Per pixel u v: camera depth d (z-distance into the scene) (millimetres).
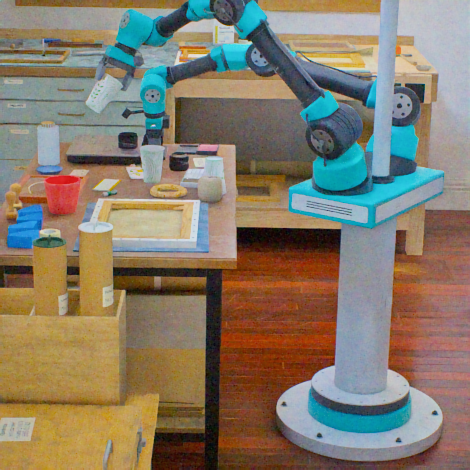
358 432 3842
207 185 3699
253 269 5465
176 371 3682
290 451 3816
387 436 3821
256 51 3920
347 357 3874
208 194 3706
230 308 4995
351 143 3540
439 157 6376
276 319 4887
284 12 6148
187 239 3288
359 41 6149
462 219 6274
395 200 3618
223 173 3808
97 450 2733
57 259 2934
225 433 3925
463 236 5996
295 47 5895
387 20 3580
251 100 6282
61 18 6153
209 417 3398
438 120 6317
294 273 5424
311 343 4656
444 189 6415
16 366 2992
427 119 5506
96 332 2966
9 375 3000
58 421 2867
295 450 3823
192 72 3986
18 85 5435
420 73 5413
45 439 2779
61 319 2956
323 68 3911
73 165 4125
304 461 3754
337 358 3918
